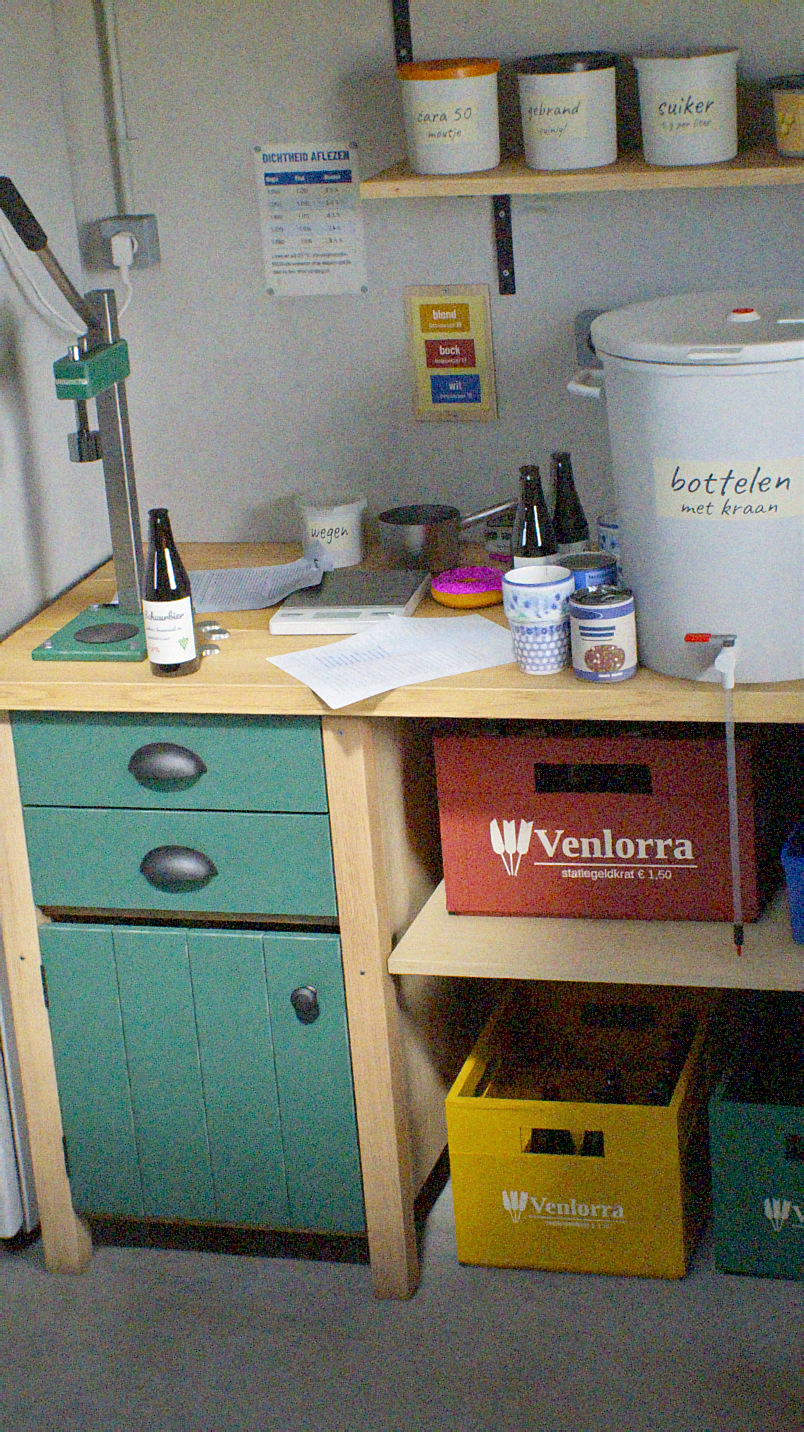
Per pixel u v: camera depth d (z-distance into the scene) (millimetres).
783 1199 3681
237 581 3928
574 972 3547
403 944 3653
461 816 3670
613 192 3823
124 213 4018
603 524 3619
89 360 3558
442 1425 3463
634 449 3321
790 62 3706
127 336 4078
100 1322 3756
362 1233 3755
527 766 3628
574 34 3768
